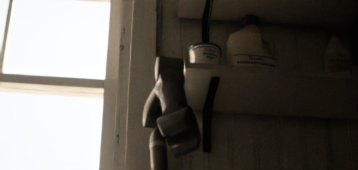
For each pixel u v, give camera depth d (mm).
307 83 2339
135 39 2586
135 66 2530
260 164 2414
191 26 2663
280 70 2302
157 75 1985
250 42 2465
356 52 2679
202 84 2348
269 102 2439
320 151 2462
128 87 2507
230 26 2682
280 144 2459
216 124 2471
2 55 2610
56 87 2525
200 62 2383
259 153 2434
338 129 2513
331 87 2358
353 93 2388
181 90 1896
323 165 2437
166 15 2676
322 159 2448
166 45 2610
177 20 2670
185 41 2627
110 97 2516
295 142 2469
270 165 2416
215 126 2467
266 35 2679
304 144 2469
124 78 2523
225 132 2460
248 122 2488
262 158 2426
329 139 2489
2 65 2589
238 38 2471
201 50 2403
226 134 2456
